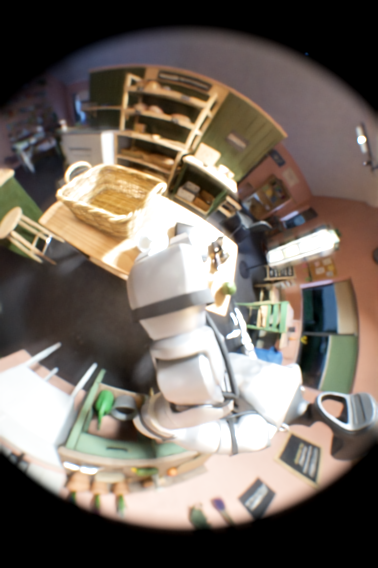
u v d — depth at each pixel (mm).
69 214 202
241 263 1789
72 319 609
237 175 939
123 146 606
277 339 1314
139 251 309
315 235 567
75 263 726
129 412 339
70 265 693
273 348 978
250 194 2483
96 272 831
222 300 409
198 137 557
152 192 183
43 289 469
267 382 114
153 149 793
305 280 1389
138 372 765
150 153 788
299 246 800
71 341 537
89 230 242
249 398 98
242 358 260
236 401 121
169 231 372
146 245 256
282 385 88
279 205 2121
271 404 60
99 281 832
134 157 742
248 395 106
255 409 68
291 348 1108
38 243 409
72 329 582
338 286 646
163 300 73
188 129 470
